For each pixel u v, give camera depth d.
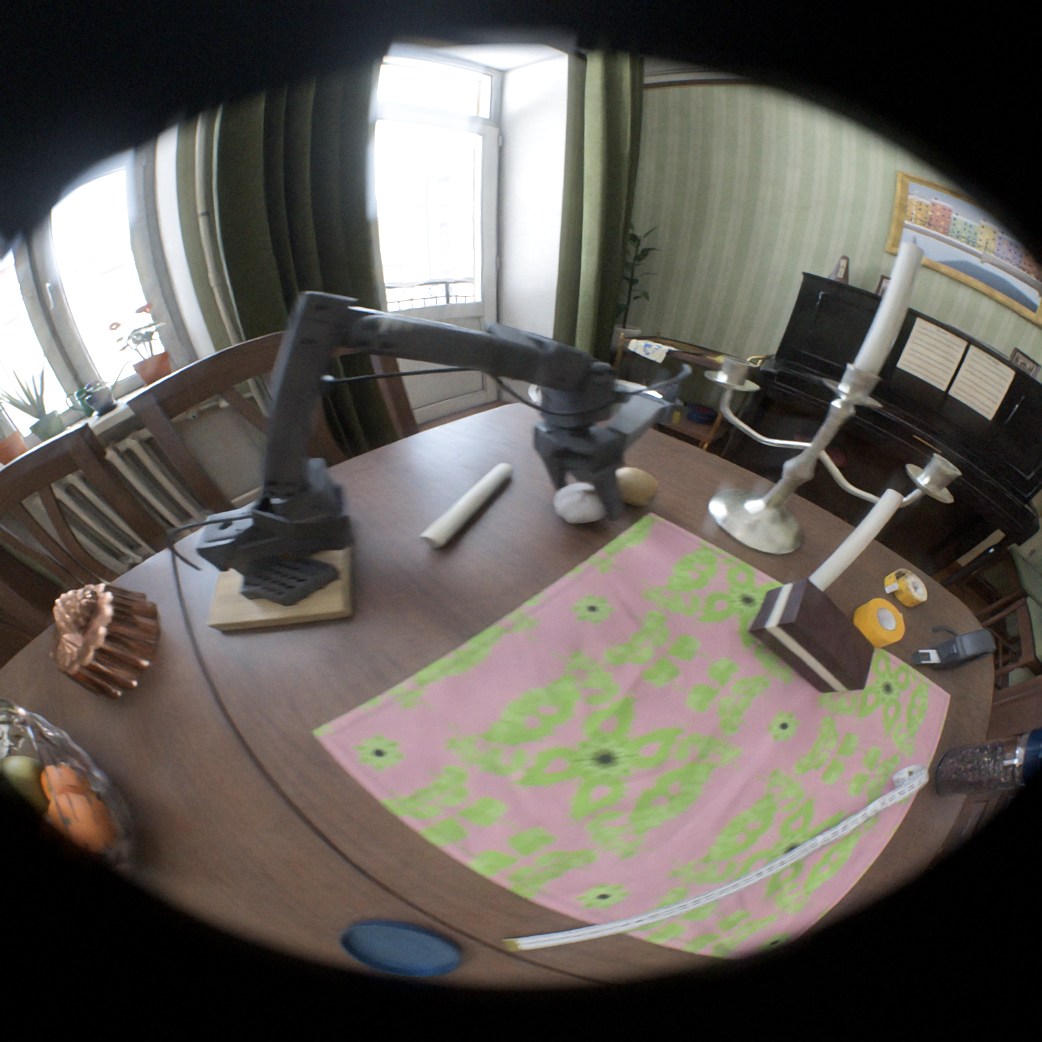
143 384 0.723
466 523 0.325
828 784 0.110
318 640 0.222
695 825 0.110
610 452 0.260
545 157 0.658
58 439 0.177
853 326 0.725
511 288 1.473
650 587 0.269
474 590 0.267
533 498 0.355
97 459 0.234
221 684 0.178
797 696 0.179
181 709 0.150
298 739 0.157
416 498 0.352
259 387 0.834
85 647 0.124
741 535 0.308
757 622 0.196
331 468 0.396
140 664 0.163
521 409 0.528
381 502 0.347
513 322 1.661
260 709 0.169
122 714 0.124
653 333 1.704
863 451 1.026
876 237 0.428
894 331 0.119
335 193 0.377
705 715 0.180
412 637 0.232
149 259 0.377
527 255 1.244
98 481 0.245
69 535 0.237
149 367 0.590
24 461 0.144
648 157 0.677
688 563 0.289
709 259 1.109
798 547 0.304
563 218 0.978
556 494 0.361
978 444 0.558
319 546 0.243
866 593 0.250
